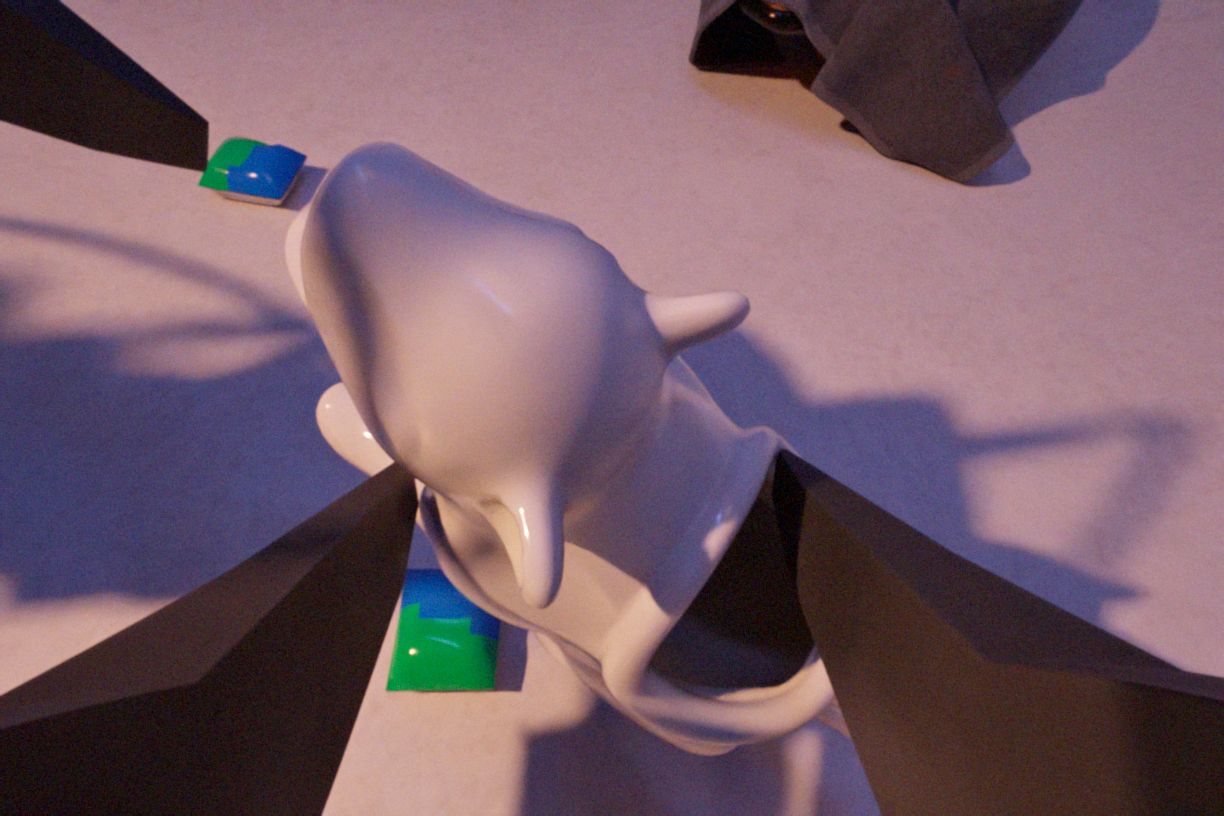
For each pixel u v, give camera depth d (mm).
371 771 232
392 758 234
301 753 90
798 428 311
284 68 444
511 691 247
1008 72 401
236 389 312
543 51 468
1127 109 443
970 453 307
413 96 435
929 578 86
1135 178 409
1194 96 446
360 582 102
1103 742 60
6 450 293
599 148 415
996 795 74
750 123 433
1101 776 61
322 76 442
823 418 314
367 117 422
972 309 353
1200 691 56
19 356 318
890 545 93
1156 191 403
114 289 341
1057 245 380
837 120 436
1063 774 65
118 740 62
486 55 462
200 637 77
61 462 291
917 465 303
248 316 335
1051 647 74
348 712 102
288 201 380
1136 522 292
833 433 310
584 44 474
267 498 284
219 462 292
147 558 270
